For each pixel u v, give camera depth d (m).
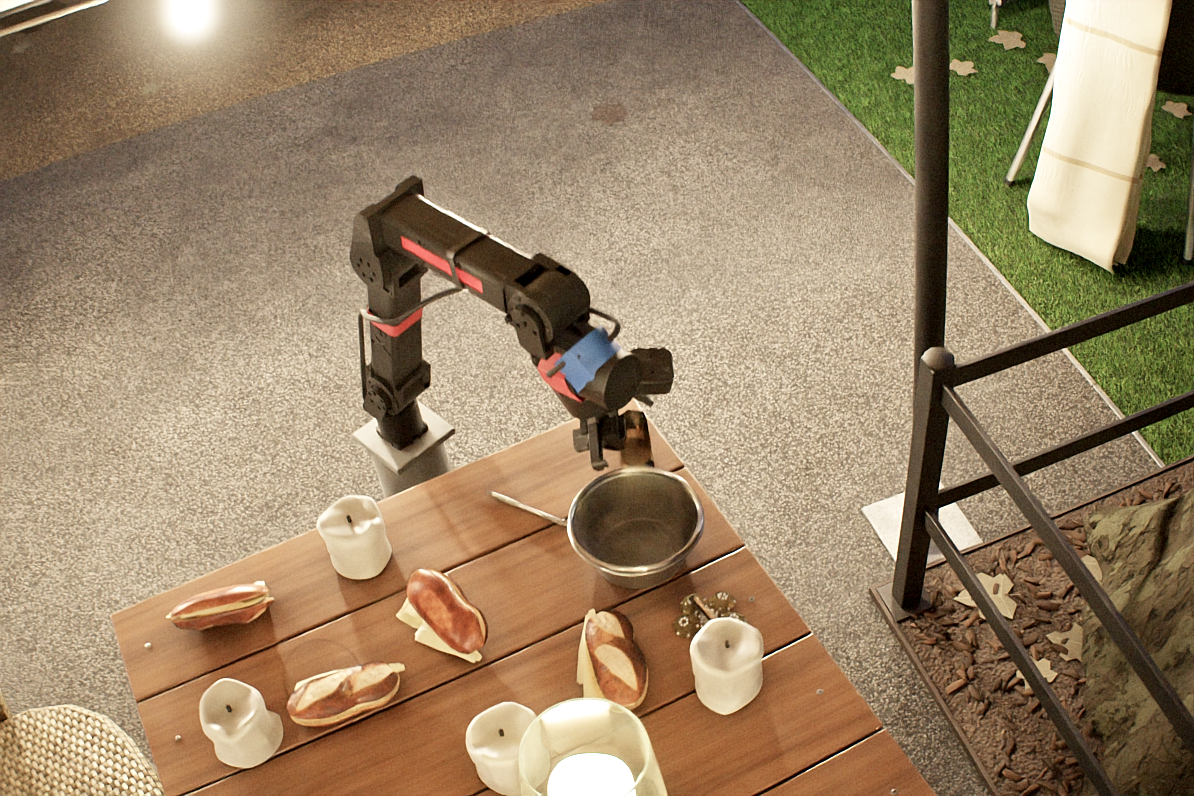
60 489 2.661
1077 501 2.376
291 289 3.051
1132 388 2.574
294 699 1.335
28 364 2.966
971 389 2.609
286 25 4.018
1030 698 2.077
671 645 1.384
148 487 2.641
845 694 1.316
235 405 2.789
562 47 3.717
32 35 4.259
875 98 3.406
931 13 1.617
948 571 2.285
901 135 3.272
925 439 1.922
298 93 3.696
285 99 3.681
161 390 2.849
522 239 3.092
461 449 2.633
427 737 1.330
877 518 2.395
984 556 2.298
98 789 1.642
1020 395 2.584
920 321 2.003
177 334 2.980
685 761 1.282
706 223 3.068
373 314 1.577
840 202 3.080
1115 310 1.911
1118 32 2.463
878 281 2.868
